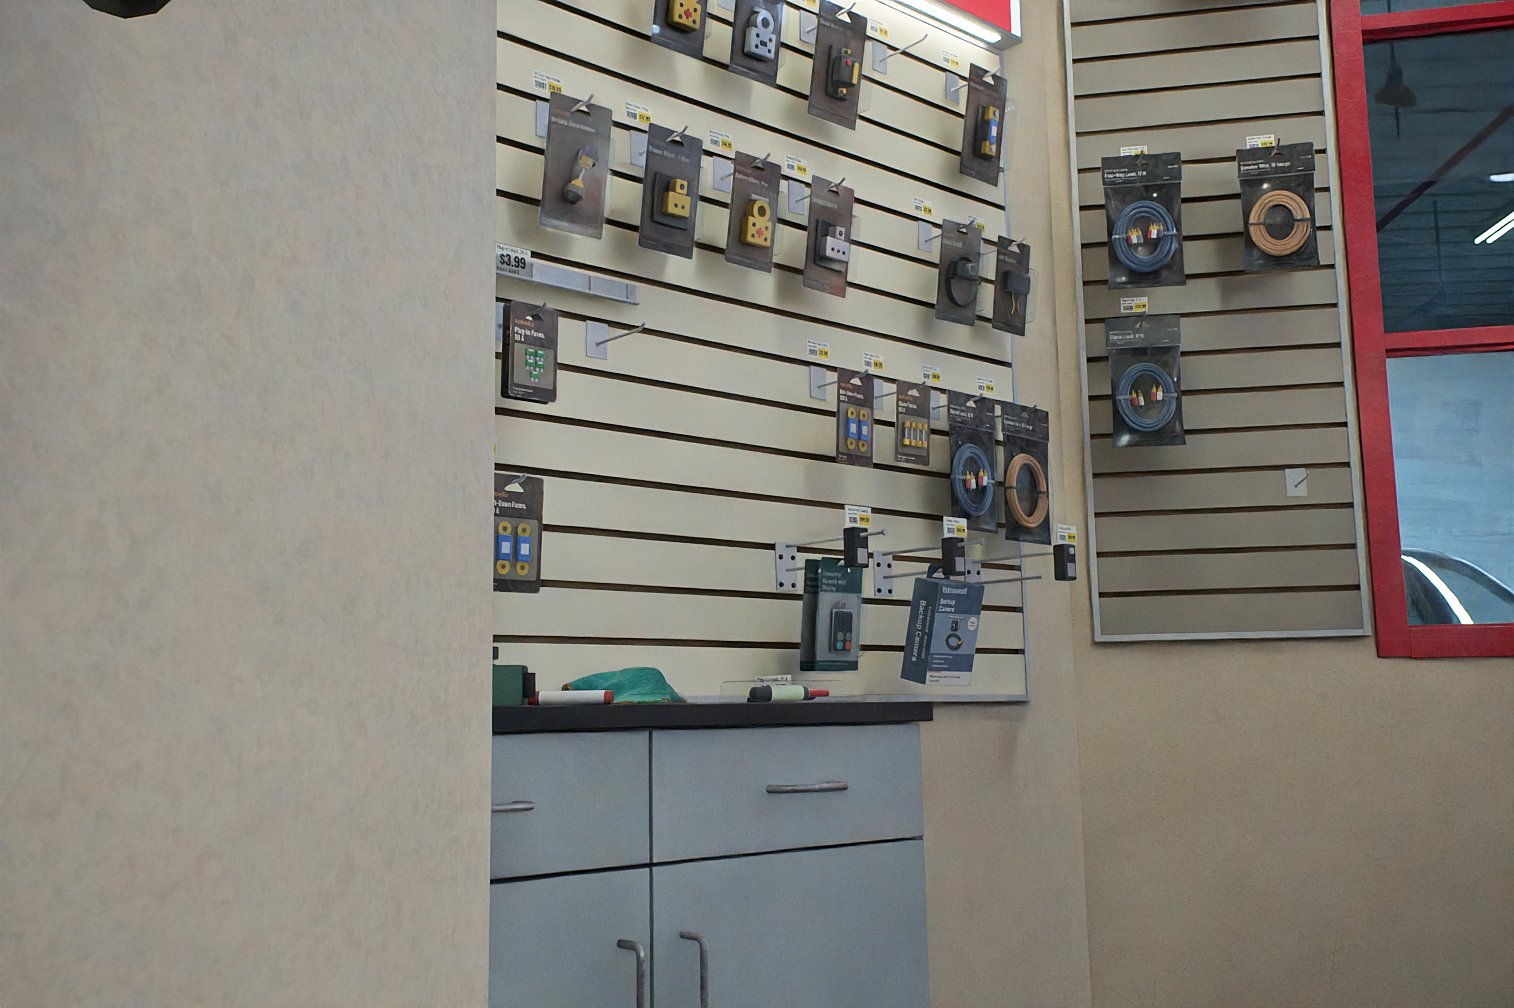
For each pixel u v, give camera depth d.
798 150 2.399
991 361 2.697
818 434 2.350
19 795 0.153
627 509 2.073
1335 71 2.825
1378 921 2.613
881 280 2.498
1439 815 2.620
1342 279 2.758
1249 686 2.704
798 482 2.307
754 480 2.244
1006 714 2.612
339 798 0.209
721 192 2.271
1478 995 2.570
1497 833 2.601
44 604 0.157
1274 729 2.686
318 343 0.211
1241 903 2.654
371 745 0.218
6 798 0.151
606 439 2.063
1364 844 2.634
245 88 0.197
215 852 0.182
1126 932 2.680
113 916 0.165
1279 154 2.827
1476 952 2.580
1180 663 2.730
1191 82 2.862
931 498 2.517
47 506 0.159
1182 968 2.656
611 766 1.540
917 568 2.471
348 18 0.224
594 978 1.495
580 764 1.514
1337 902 2.628
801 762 1.723
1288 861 2.651
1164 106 2.864
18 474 0.155
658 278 2.164
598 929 1.505
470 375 0.256
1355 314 2.754
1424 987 2.586
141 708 0.171
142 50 0.178
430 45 0.249
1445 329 2.764
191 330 0.183
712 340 2.221
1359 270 2.765
